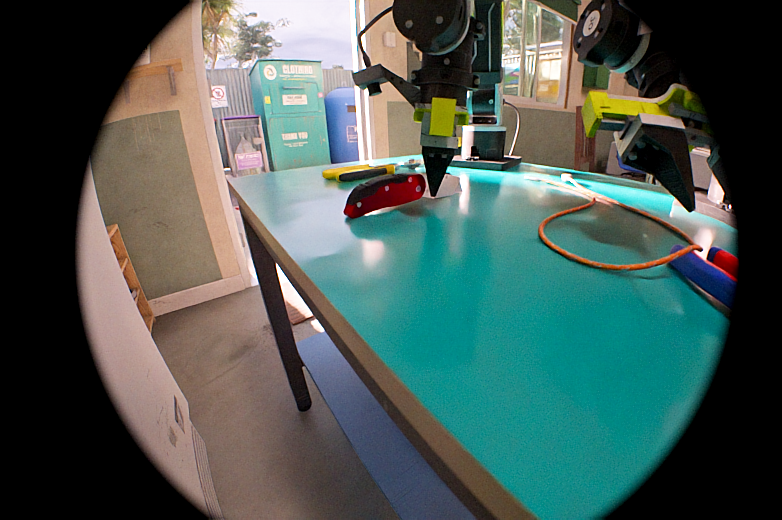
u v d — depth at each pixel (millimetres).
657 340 126
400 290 175
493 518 104
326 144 5159
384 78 317
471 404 103
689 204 175
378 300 166
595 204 345
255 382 952
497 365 120
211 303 1392
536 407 100
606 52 224
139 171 1075
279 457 716
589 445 84
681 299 155
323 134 5062
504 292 171
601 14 211
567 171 572
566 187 426
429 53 279
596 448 83
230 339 1151
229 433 770
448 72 292
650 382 104
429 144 297
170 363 1009
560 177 509
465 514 417
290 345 749
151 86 991
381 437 551
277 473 676
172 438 452
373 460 508
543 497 72
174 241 1248
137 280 1144
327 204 362
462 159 626
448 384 112
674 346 121
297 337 1168
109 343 347
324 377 693
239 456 709
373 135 1673
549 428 92
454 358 124
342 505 612
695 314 140
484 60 511
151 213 1154
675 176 183
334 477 675
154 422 404
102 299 367
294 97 4565
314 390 928
